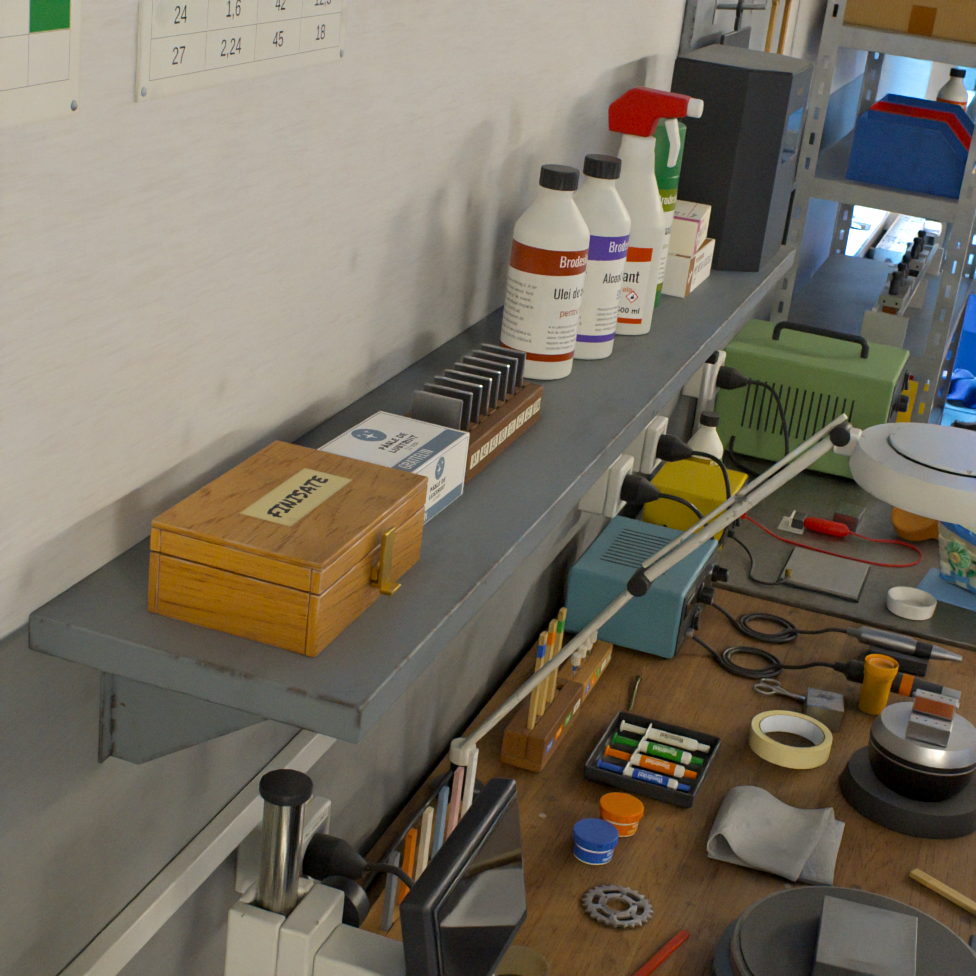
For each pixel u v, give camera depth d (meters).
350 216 1.351
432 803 1.840
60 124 0.931
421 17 1.396
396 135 1.404
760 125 2.008
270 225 1.215
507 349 1.433
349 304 1.391
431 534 1.204
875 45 3.281
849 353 3.013
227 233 1.153
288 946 1.139
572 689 2.030
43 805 1.091
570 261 1.529
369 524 1.050
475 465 1.313
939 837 1.896
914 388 3.848
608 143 2.064
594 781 1.921
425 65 1.429
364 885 1.674
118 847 1.211
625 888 1.728
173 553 1.018
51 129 0.924
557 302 1.540
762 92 1.992
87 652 1.012
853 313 3.719
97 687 1.125
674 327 1.798
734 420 2.988
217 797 1.365
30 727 1.052
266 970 1.152
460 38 1.494
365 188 1.367
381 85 1.349
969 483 1.499
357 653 1.022
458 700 1.997
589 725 2.043
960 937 1.641
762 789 1.910
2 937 1.079
